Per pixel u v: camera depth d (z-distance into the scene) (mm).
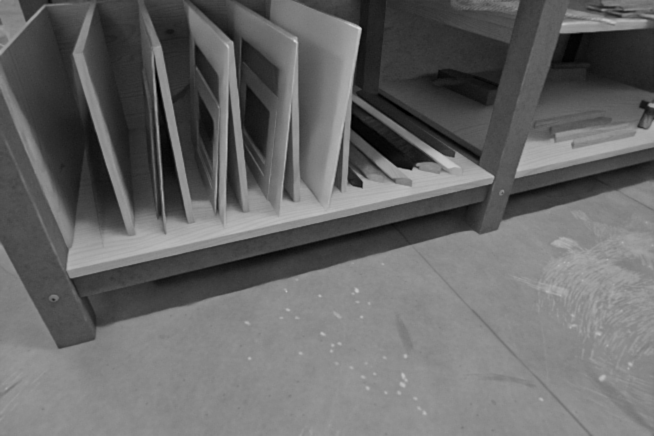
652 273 896
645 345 735
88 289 677
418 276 875
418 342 734
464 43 1553
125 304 793
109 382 655
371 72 1364
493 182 917
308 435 594
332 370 684
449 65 1581
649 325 774
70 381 655
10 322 749
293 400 638
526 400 644
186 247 698
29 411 611
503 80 830
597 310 804
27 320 754
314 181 821
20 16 1006
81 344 714
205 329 748
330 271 883
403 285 852
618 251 957
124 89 1024
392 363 697
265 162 798
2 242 570
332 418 616
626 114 1256
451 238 986
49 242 597
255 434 593
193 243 699
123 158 785
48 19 874
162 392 644
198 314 777
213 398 638
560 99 1356
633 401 644
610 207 1115
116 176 644
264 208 787
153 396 638
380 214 846
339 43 675
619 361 706
